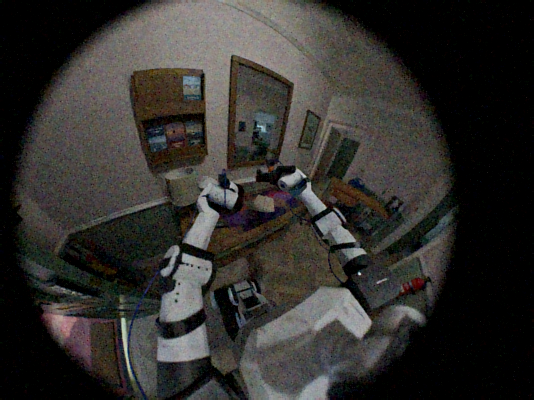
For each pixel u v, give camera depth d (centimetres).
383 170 108.6
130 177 49.7
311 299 13.4
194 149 56.5
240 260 130.8
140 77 21.0
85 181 31.9
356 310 7.6
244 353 7.5
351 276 14.0
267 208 90.8
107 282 19.9
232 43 23.7
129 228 68.3
